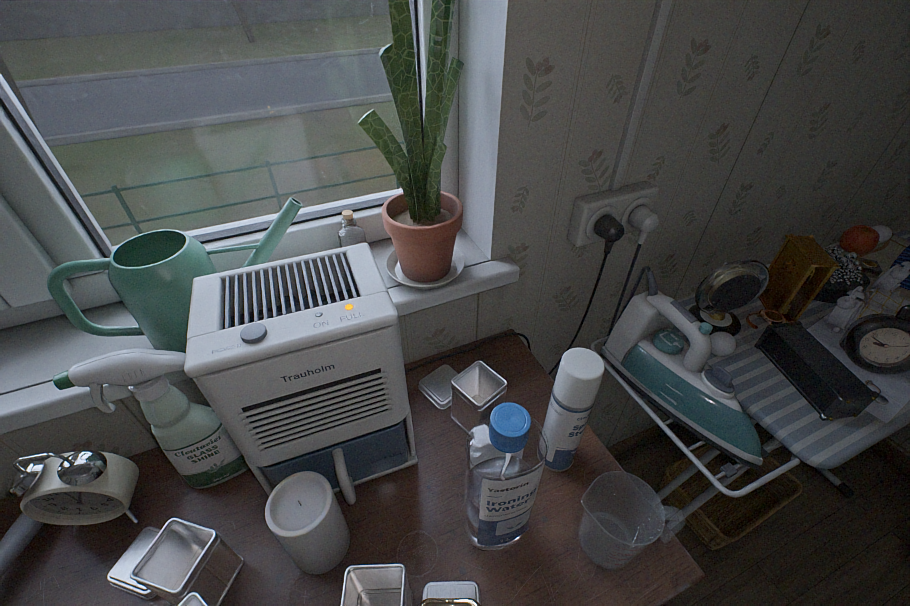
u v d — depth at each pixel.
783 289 0.786
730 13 0.586
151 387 0.450
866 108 0.861
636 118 0.618
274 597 0.480
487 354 0.749
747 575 1.250
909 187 1.182
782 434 0.633
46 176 0.498
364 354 0.412
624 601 0.476
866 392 0.620
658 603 0.475
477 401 0.670
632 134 0.633
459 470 0.590
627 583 0.489
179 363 0.456
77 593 0.484
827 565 1.269
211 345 0.372
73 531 0.524
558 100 0.559
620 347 0.713
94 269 0.457
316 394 0.420
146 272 0.450
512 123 0.552
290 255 0.670
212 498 0.563
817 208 1.037
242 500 0.561
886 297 0.826
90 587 0.488
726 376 0.599
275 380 0.392
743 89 0.686
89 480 0.467
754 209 0.922
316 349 0.386
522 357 0.743
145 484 0.577
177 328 0.494
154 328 0.490
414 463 0.588
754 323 0.805
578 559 0.507
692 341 0.621
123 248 0.488
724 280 0.729
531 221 0.672
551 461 0.577
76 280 0.565
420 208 0.598
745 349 0.756
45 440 0.556
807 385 0.671
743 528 1.283
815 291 0.751
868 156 0.984
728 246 0.973
